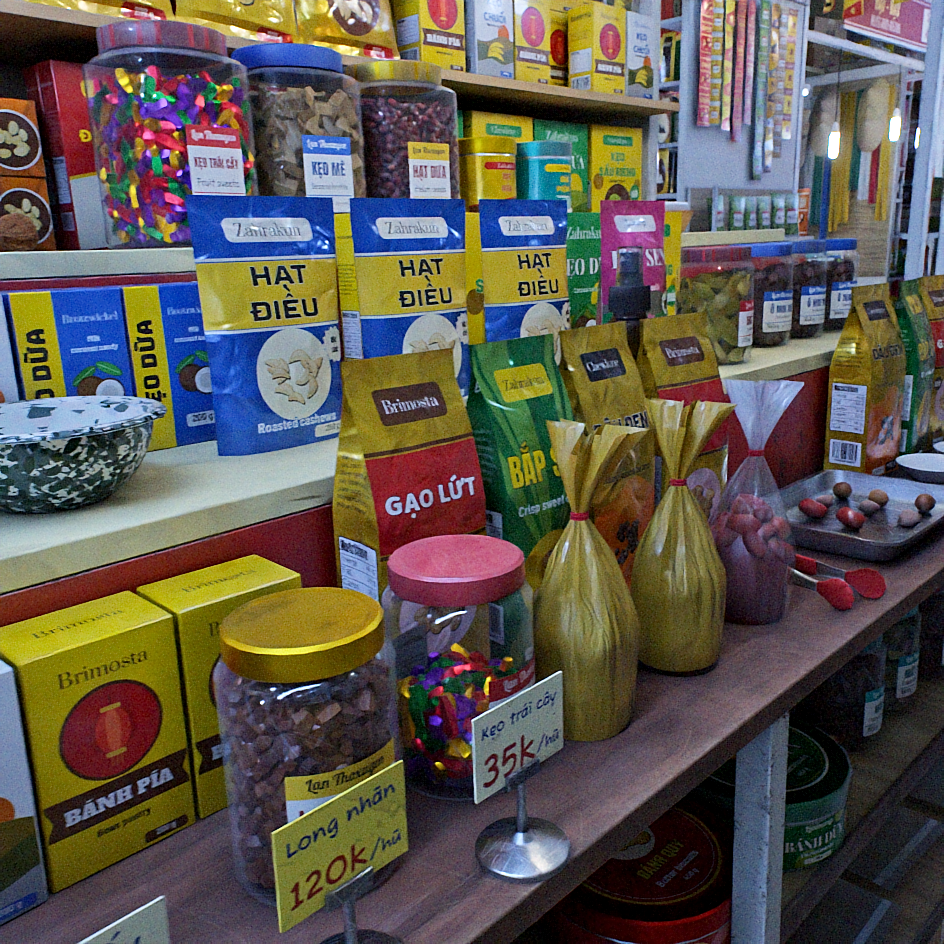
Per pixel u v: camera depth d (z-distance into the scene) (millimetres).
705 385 915
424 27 1299
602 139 1706
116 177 936
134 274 821
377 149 1101
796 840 899
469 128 1460
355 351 959
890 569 953
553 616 632
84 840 520
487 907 490
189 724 559
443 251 890
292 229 777
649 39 1668
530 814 567
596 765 616
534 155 1316
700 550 722
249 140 1022
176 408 795
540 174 1323
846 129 7332
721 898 768
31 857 498
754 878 746
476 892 501
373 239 838
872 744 1124
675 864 809
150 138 886
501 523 722
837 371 1272
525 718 516
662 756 625
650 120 1809
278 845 400
